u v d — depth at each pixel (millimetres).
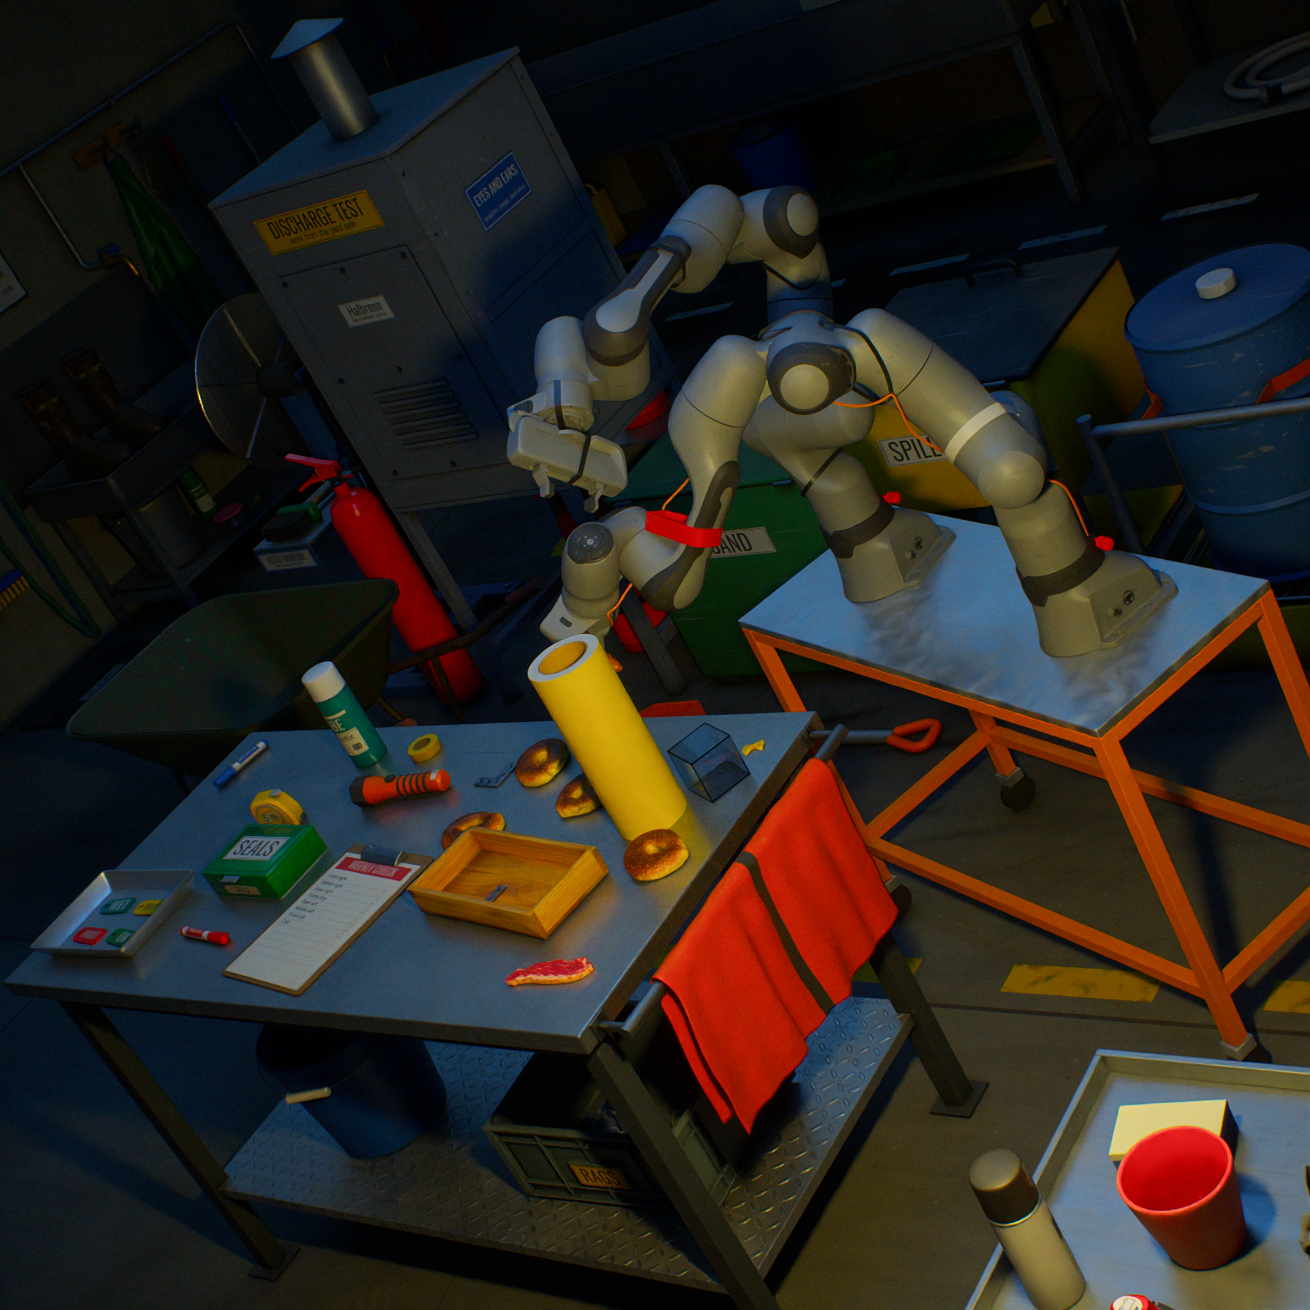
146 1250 4305
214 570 7650
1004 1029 3688
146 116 7790
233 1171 3988
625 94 7431
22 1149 4859
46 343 7421
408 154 4651
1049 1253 1976
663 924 2951
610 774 3098
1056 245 6603
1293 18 6659
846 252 7436
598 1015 2839
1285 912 3307
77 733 5269
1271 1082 2116
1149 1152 2007
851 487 3537
